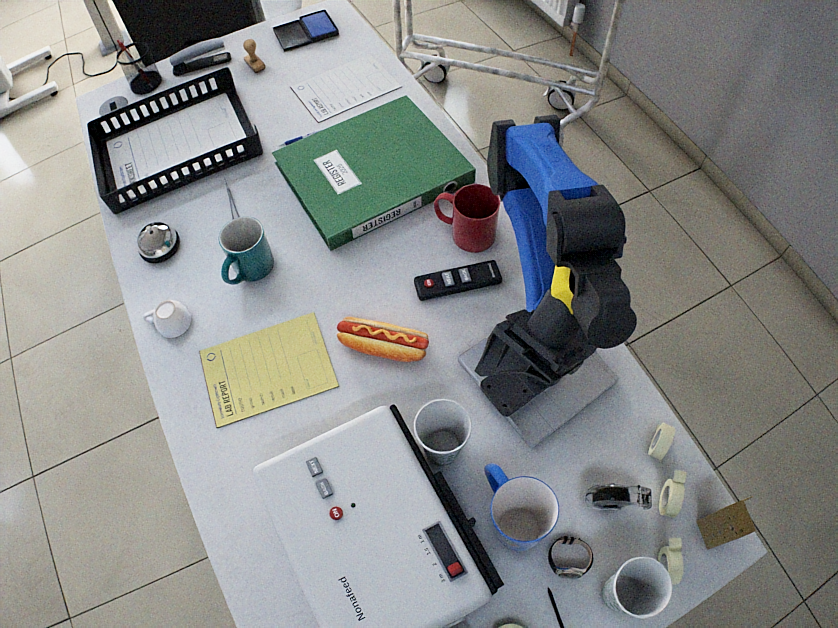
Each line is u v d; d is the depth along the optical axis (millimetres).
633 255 1981
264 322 1044
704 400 1726
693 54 1930
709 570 817
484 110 2330
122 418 1761
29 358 1870
